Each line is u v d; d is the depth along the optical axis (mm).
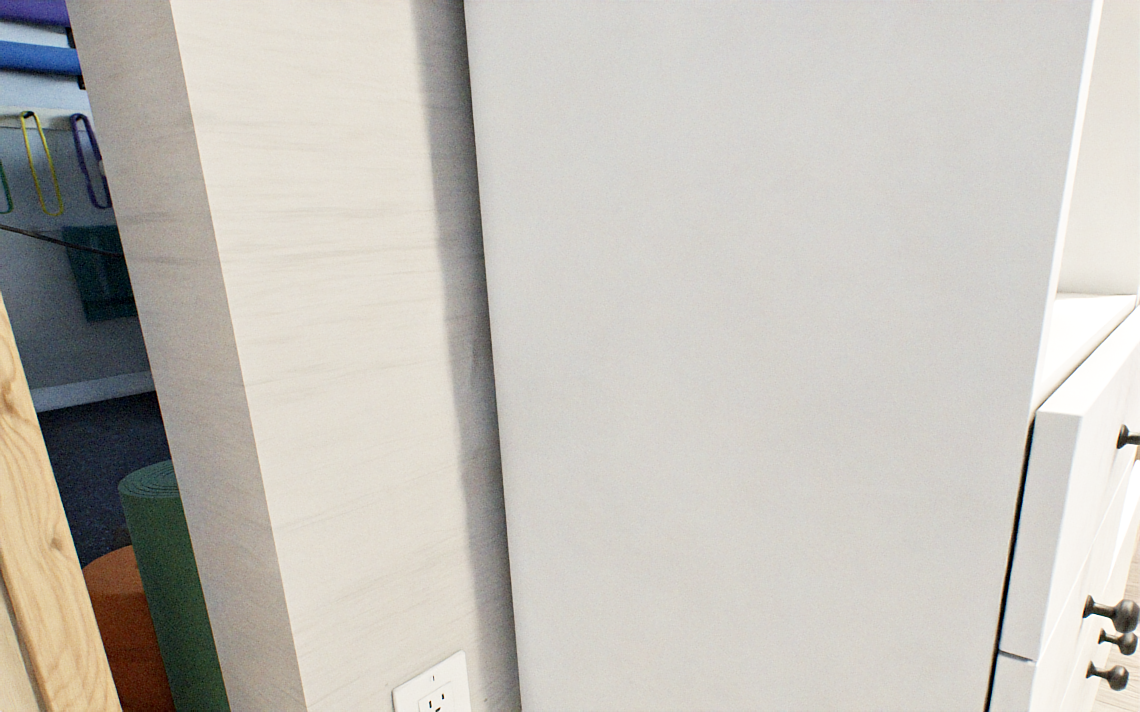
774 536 463
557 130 478
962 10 329
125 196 473
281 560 486
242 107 417
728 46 396
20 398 469
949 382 375
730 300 437
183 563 635
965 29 330
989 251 349
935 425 385
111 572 772
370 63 471
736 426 458
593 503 550
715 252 434
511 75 488
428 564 583
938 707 428
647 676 566
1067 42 310
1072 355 436
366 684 558
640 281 471
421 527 571
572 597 593
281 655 523
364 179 482
